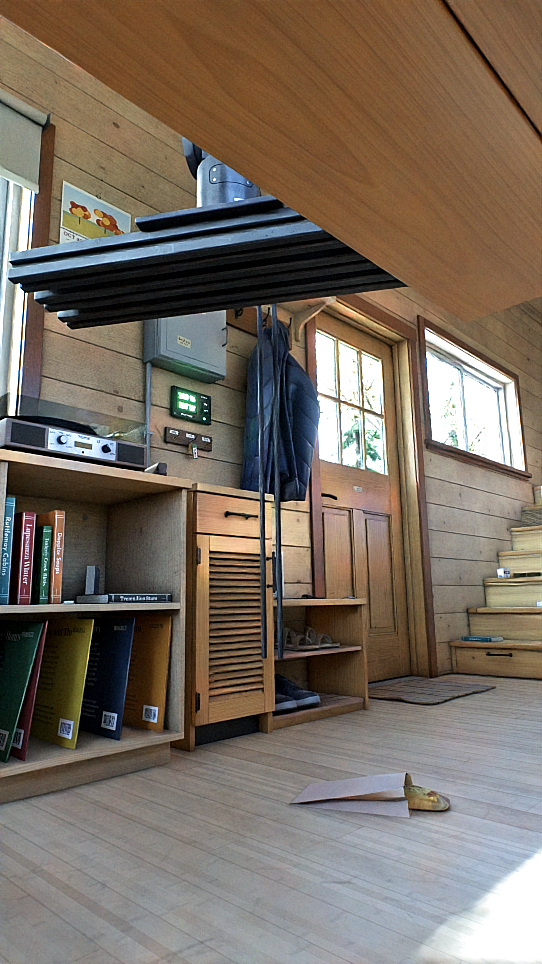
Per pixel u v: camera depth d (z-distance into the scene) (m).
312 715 2.232
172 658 1.717
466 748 1.786
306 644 2.457
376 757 1.701
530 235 0.485
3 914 0.869
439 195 0.435
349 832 1.154
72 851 1.088
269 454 2.506
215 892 0.924
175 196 2.535
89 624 1.567
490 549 4.196
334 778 1.507
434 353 4.239
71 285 0.600
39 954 0.768
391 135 0.378
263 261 0.575
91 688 1.718
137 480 1.668
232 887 0.940
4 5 0.292
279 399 2.595
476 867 0.995
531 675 3.262
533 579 3.803
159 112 0.357
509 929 0.807
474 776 1.504
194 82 0.337
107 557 2.033
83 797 1.392
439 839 1.113
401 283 0.607
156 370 2.327
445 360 4.346
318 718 2.253
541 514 4.359
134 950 0.773
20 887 0.952
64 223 2.122
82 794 1.414
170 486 1.761
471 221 0.465
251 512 2.100
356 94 0.347
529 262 0.524
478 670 3.470
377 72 0.333
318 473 2.920
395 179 0.417
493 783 1.444
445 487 3.859
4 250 2.073
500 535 4.347
